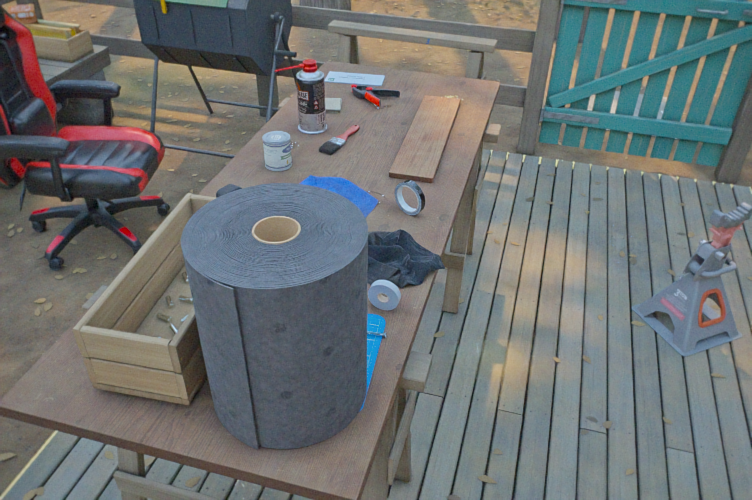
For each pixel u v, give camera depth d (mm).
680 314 2561
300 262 1051
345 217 1158
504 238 3146
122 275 1360
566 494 2043
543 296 2807
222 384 1176
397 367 1412
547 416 2288
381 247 1688
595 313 2724
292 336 1065
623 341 2596
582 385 2409
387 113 2436
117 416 1293
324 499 1181
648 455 2165
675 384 2418
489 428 2243
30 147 2506
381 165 2120
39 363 1402
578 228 3225
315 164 2117
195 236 1103
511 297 2798
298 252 1073
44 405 1312
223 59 3277
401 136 2288
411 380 1433
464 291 2823
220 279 1013
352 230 1126
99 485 2039
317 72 2195
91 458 2117
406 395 1624
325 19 3794
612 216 3319
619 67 3444
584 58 3466
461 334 2674
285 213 1165
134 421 1284
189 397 1296
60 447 2148
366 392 1351
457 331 2623
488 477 2085
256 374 1116
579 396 2368
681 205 3410
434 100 2492
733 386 2416
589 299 2796
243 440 1241
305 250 1078
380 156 2169
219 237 1109
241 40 3131
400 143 2245
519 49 3594
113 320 1341
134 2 3168
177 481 2055
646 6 3208
